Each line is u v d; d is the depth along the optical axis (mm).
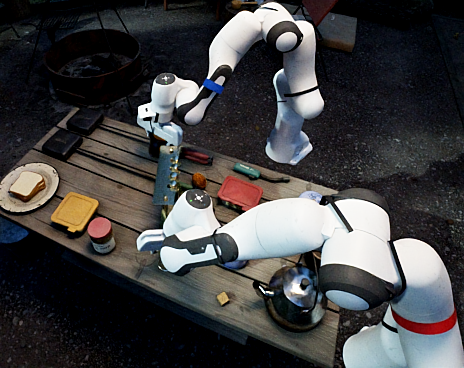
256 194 1272
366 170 2393
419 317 553
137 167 1435
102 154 1488
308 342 945
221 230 686
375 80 3253
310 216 567
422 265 511
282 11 1013
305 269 975
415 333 594
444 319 556
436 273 505
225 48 1044
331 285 512
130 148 1517
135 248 1163
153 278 1085
